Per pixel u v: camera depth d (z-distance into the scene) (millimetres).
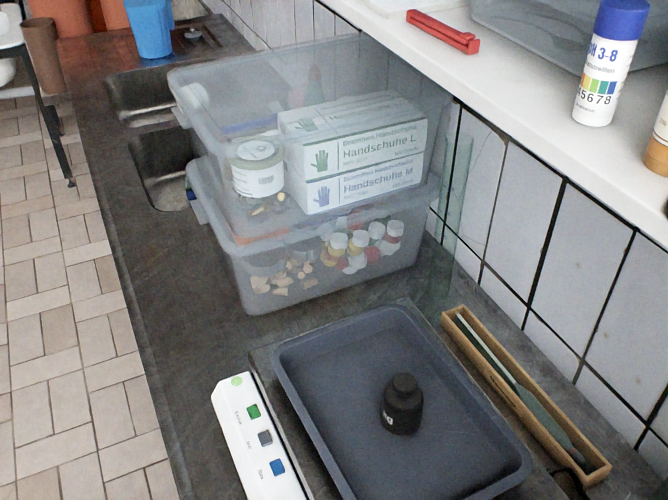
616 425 857
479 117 956
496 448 722
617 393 840
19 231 2842
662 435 780
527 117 491
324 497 682
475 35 589
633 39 431
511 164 912
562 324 906
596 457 799
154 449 1950
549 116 492
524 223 923
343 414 764
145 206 1291
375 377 808
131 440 1976
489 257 1039
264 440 773
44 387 2143
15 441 1976
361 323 857
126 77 1845
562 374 932
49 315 2417
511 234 962
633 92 525
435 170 1124
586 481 769
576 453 804
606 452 832
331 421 756
